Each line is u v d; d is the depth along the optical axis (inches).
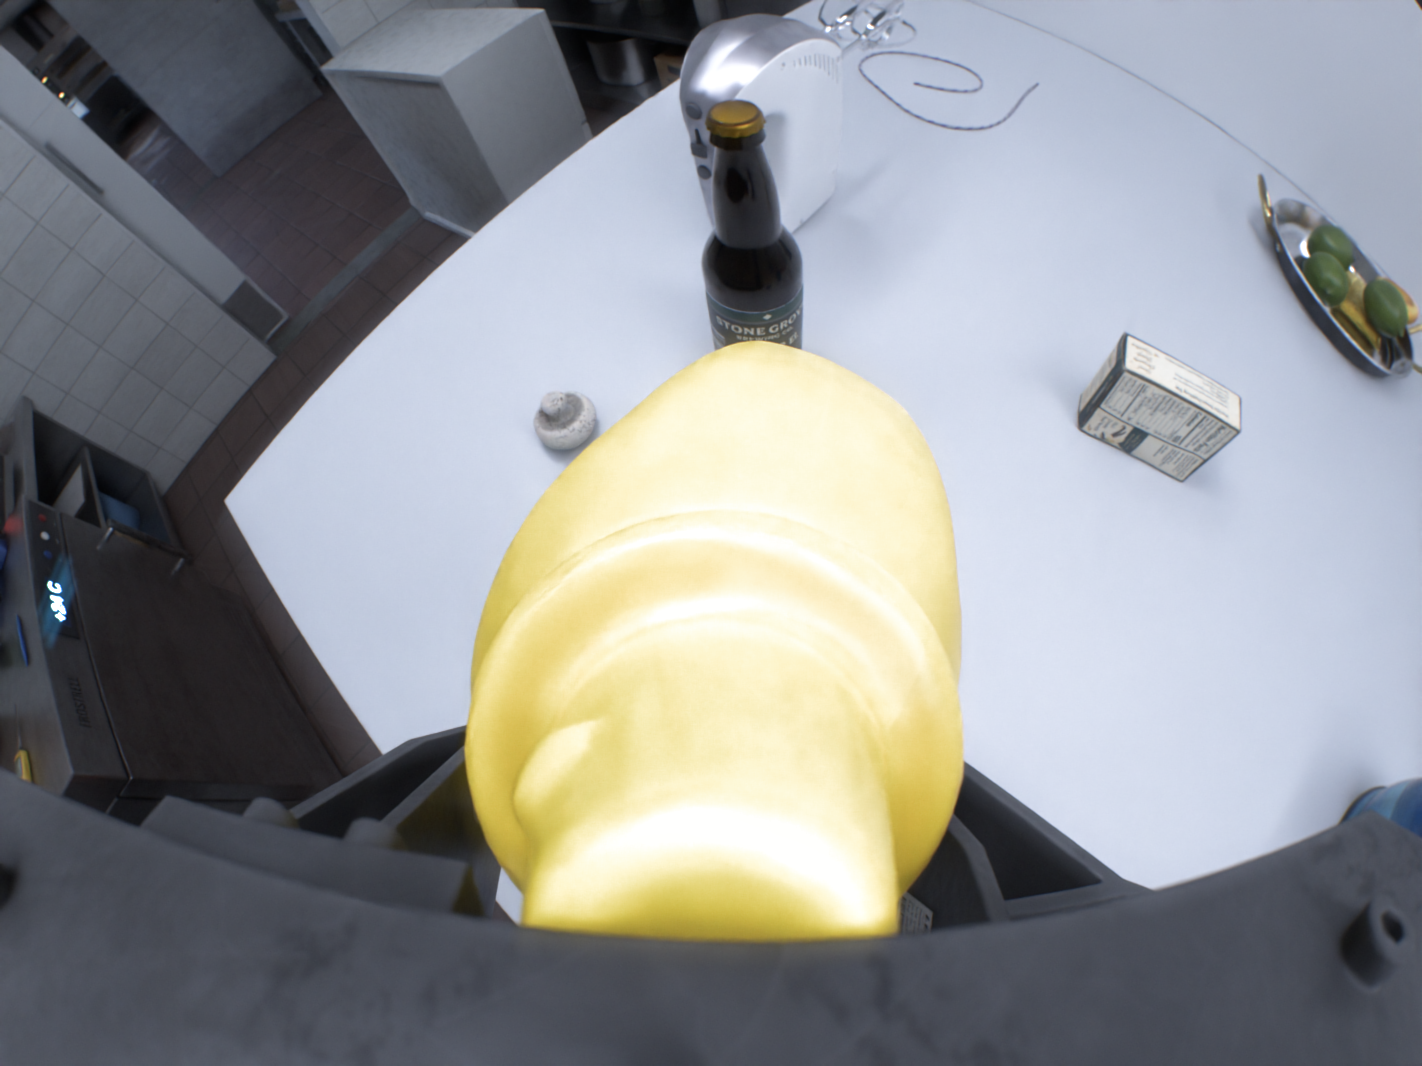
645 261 20.11
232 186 114.31
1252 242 12.07
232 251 100.58
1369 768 6.81
